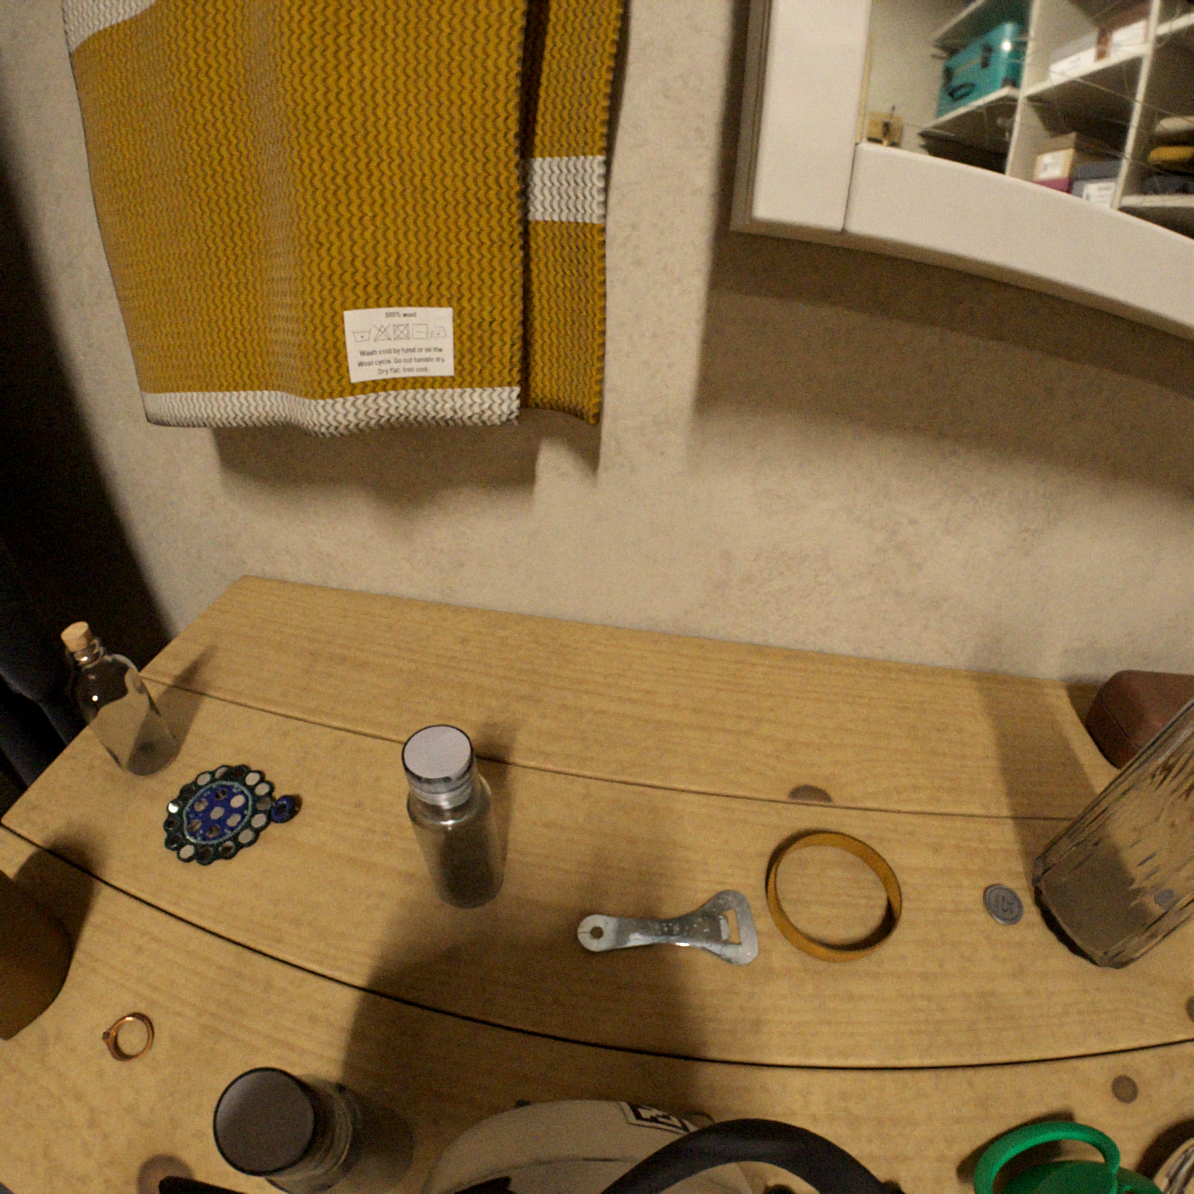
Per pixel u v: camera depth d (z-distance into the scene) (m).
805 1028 0.196
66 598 0.546
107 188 0.205
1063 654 0.371
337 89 0.172
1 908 0.154
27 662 0.307
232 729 0.315
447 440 0.361
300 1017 0.189
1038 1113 0.152
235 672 0.357
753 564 0.377
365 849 0.260
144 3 0.149
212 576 0.472
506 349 0.247
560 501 0.374
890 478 0.325
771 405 0.314
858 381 0.296
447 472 0.374
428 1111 0.166
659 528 0.373
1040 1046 0.175
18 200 0.282
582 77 0.197
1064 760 0.313
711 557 0.379
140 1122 0.140
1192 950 0.195
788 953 0.224
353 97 0.176
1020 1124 0.150
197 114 0.179
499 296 0.232
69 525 0.472
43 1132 0.125
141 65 0.168
